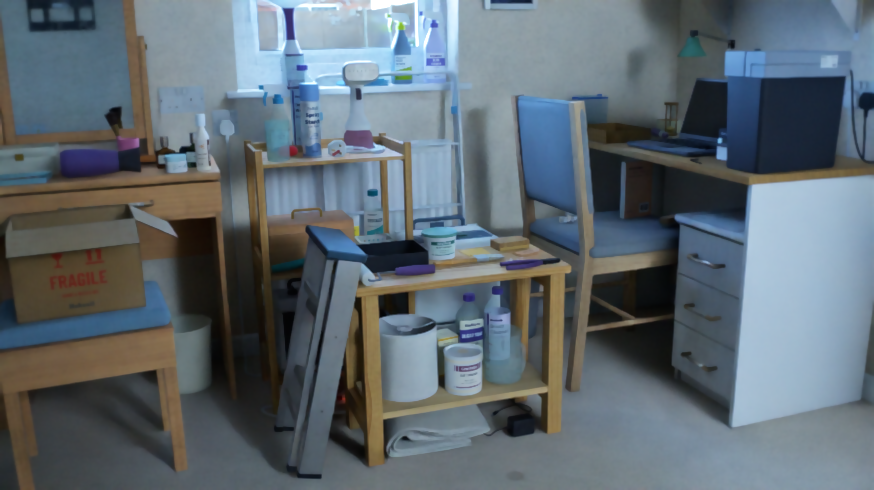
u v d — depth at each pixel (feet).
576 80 10.206
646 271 10.925
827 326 7.629
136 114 8.407
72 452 7.304
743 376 7.423
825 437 7.306
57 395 8.538
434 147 9.500
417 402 7.128
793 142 7.029
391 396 7.156
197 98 8.767
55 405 8.293
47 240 6.050
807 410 7.799
